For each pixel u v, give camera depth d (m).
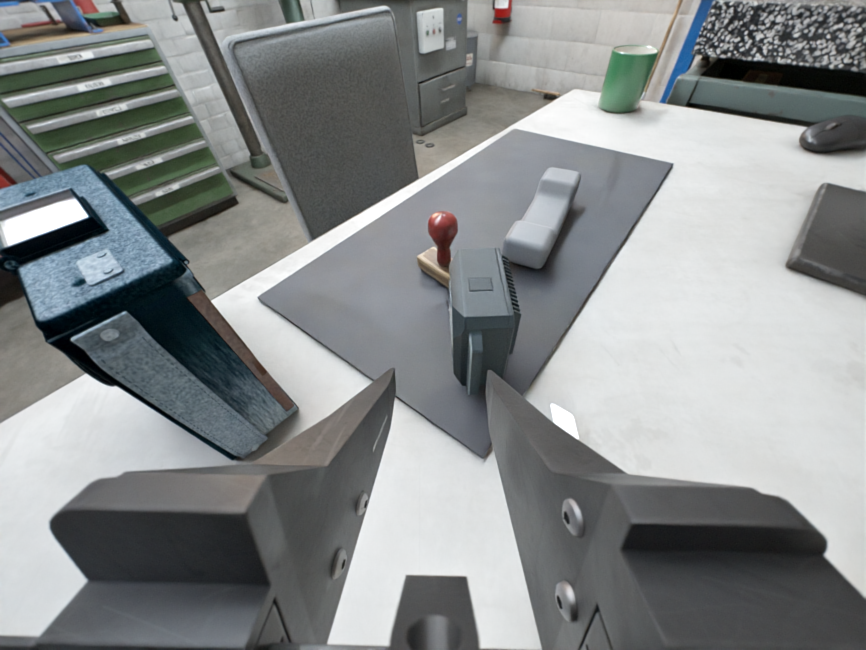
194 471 0.052
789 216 0.415
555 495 0.067
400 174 0.961
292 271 0.376
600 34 2.610
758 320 0.308
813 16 0.561
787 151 0.533
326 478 0.069
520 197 0.457
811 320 0.306
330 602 0.077
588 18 2.596
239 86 0.591
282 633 0.056
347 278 0.358
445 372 0.276
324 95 0.696
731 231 0.399
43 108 1.243
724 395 0.260
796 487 0.216
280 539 0.054
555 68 2.940
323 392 0.273
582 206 0.437
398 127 0.888
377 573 0.193
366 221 0.438
